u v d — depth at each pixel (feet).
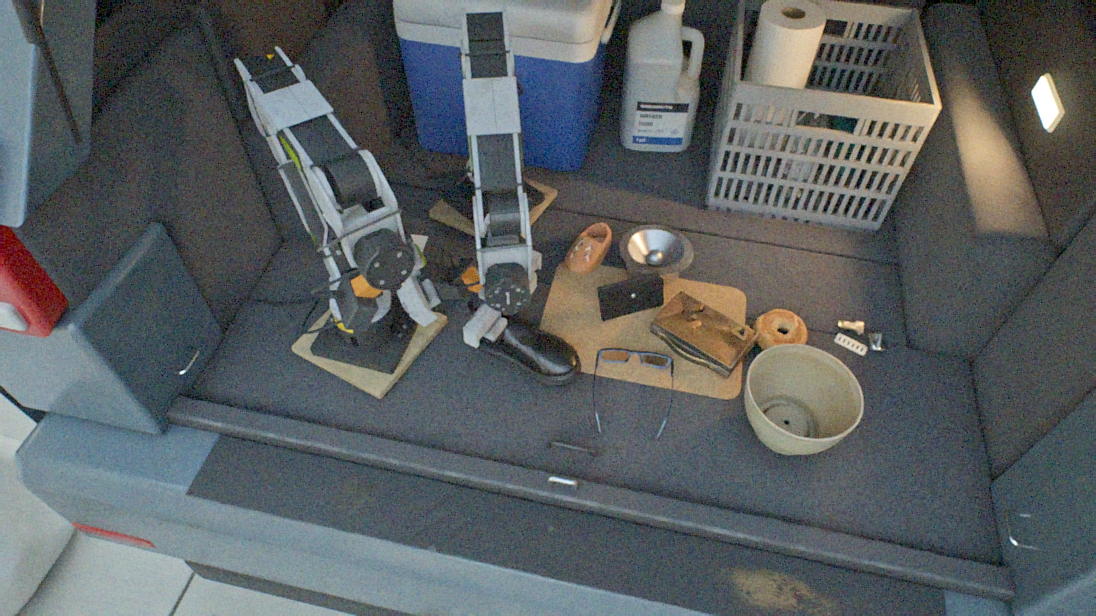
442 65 4.330
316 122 2.799
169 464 3.396
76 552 5.092
